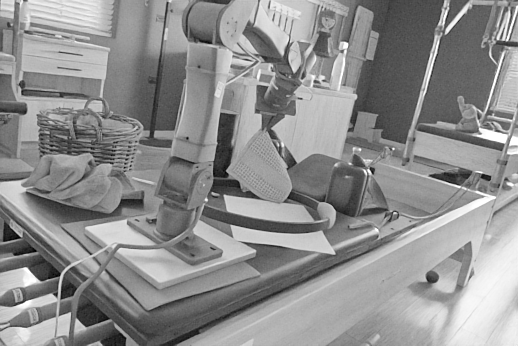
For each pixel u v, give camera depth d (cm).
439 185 216.9
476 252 207.3
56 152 214.9
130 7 358.1
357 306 102.4
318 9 545.7
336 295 90.7
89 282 61.1
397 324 164.4
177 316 59.2
